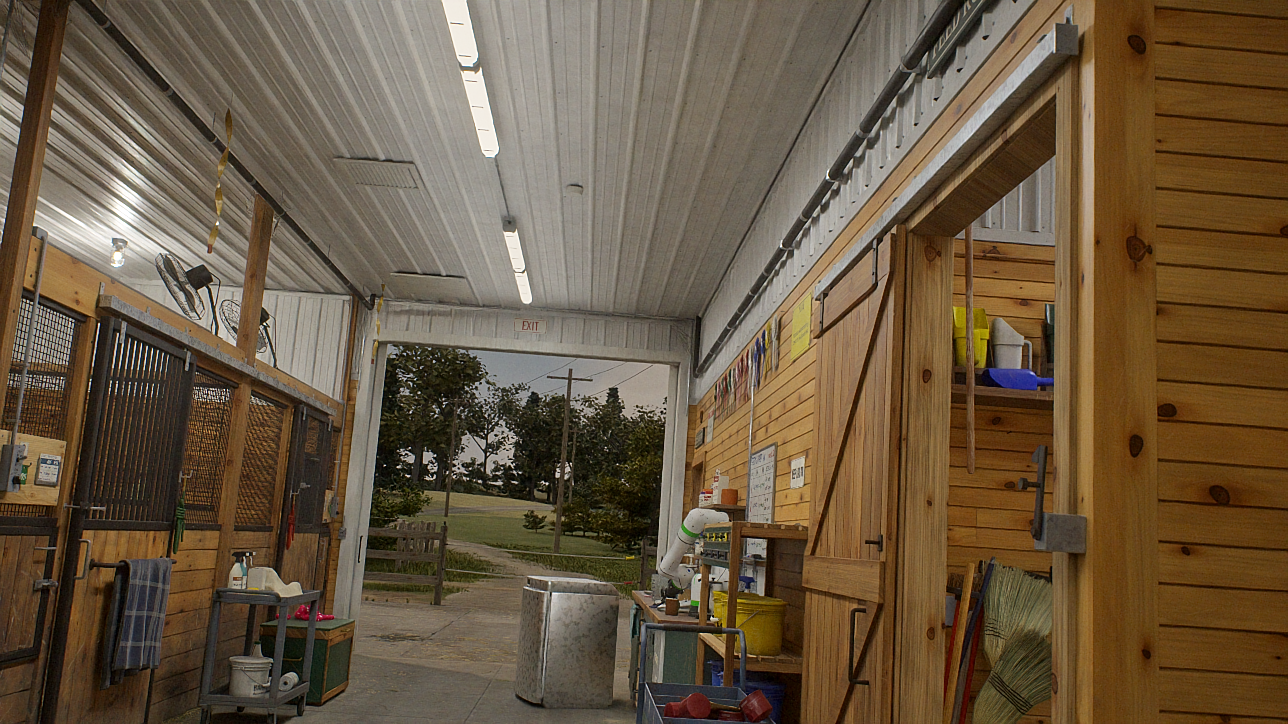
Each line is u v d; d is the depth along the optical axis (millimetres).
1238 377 2393
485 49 5460
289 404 9242
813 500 4928
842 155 4749
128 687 6180
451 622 15838
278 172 7643
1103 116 2472
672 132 6343
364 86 6032
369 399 11509
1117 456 2351
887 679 3616
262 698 6764
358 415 11378
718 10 4901
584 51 5410
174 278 7394
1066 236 2529
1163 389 2381
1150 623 2299
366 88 6058
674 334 11710
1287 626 2314
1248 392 2390
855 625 4012
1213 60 2509
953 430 4879
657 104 6002
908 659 3630
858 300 4303
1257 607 2317
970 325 3947
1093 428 2359
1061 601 2410
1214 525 2340
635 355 11628
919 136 3851
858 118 4837
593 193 7574
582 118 6276
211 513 7900
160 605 6262
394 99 6187
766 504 6519
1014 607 4509
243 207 8574
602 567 43067
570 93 5934
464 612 17918
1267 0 2540
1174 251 2432
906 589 3666
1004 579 4552
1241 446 2370
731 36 5144
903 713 3602
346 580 11113
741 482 7753
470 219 8405
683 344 11697
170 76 6079
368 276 10662
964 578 4438
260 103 6386
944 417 3764
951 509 4824
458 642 13112
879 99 4149
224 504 7818
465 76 5488
